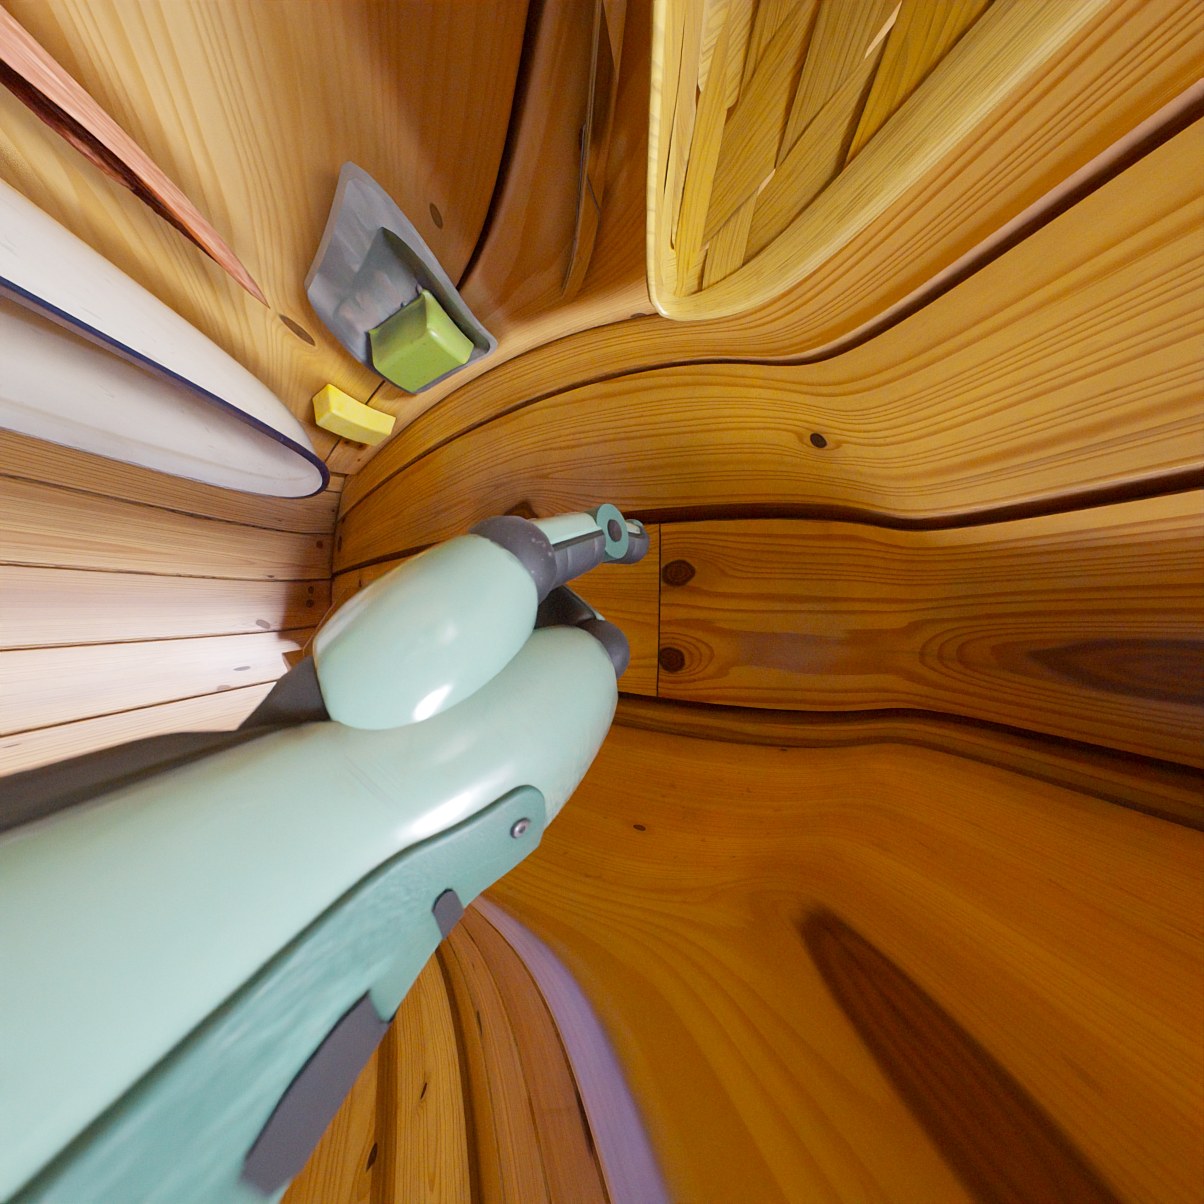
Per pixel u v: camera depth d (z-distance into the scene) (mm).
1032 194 109
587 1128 293
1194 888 83
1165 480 102
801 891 61
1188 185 101
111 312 153
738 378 163
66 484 310
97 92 139
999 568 107
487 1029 423
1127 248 102
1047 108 110
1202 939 73
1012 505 108
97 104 135
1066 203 110
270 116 127
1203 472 101
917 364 115
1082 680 104
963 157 115
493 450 264
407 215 132
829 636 157
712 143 105
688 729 201
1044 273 106
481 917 419
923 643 121
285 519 404
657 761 167
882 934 56
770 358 147
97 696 317
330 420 229
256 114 128
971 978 55
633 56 108
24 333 223
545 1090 333
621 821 116
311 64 118
